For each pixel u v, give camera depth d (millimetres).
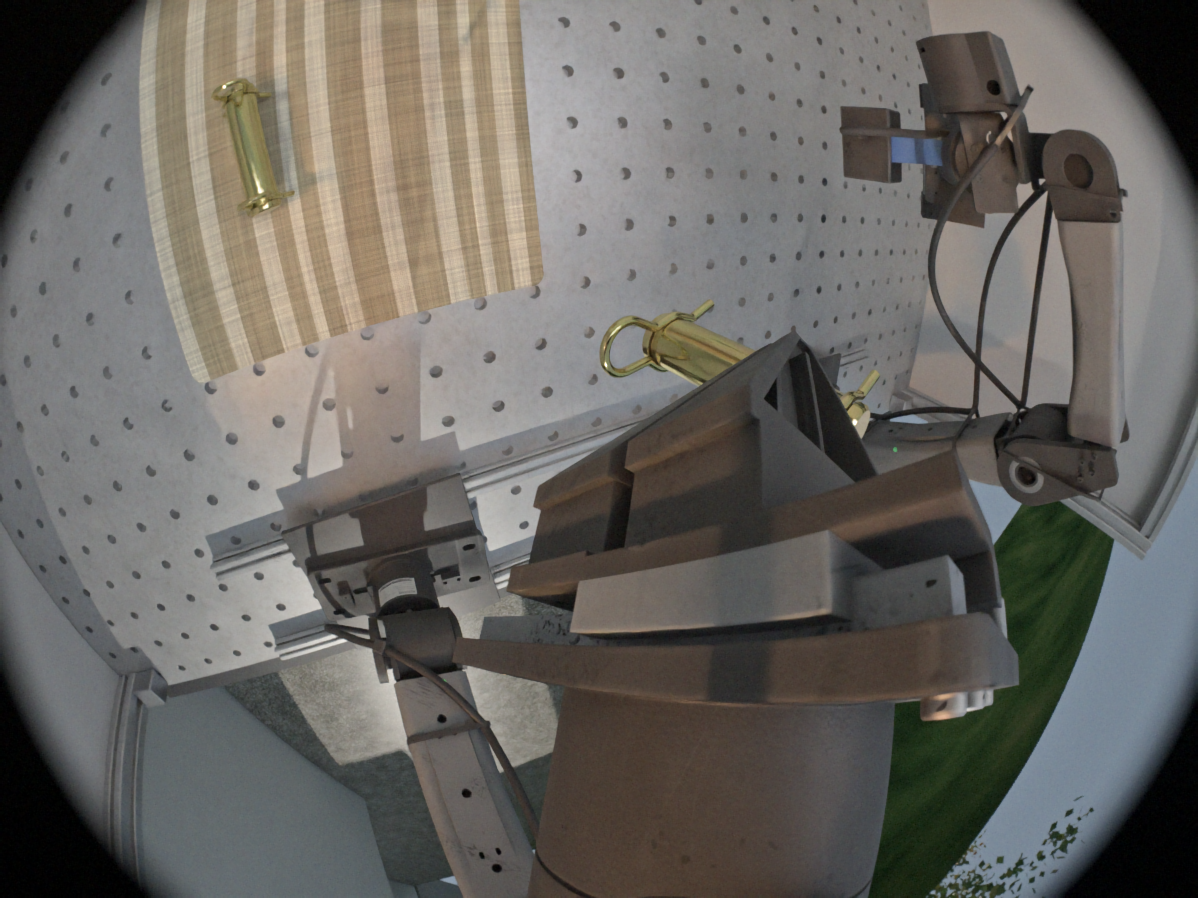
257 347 303
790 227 508
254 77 199
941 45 168
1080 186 149
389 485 420
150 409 266
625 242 423
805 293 571
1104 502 460
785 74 400
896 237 620
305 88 227
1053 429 265
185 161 201
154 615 325
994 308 612
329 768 1642
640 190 403
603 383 487
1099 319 175
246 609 389
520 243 376
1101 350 182
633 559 60
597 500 81
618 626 57
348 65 234
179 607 342
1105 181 124
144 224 204
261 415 329
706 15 329
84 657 254
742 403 59
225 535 349
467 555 458
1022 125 170
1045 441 255
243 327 290
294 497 374
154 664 339
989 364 656
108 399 237
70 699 195
